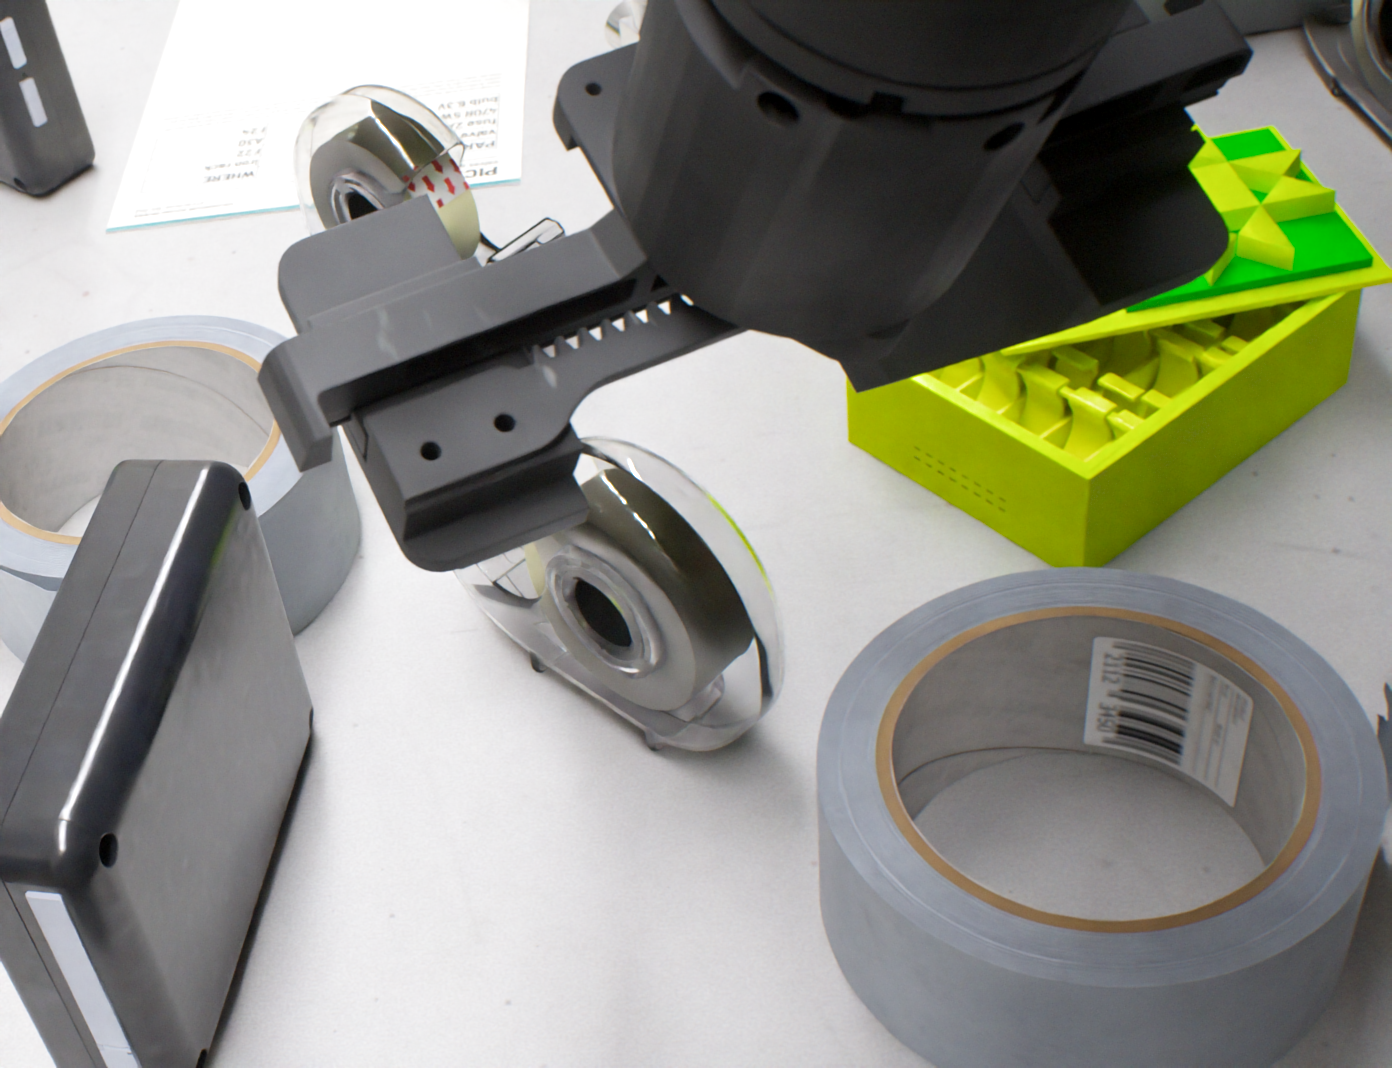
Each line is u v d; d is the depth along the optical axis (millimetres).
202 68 778
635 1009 417
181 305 660
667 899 436
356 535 547
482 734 487
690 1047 407
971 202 250
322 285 317
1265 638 387
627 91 281
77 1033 415
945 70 219
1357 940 379
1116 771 426
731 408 550
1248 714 388
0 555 517
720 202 262
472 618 517
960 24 211
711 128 252
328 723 503
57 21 847
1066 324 317
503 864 456
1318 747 365
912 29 213
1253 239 474
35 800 382
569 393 292
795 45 226
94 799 380
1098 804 422
